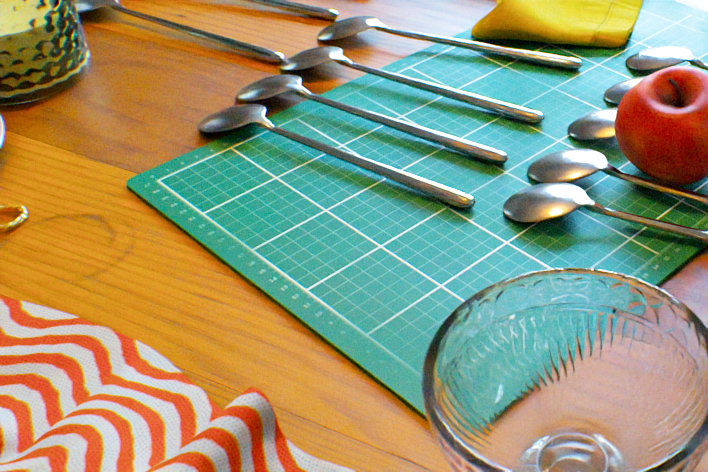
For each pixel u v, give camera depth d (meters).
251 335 0.481
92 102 0.665
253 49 0.720
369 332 0.481
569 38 0.738
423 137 0.622
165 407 0.435
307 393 0.450
